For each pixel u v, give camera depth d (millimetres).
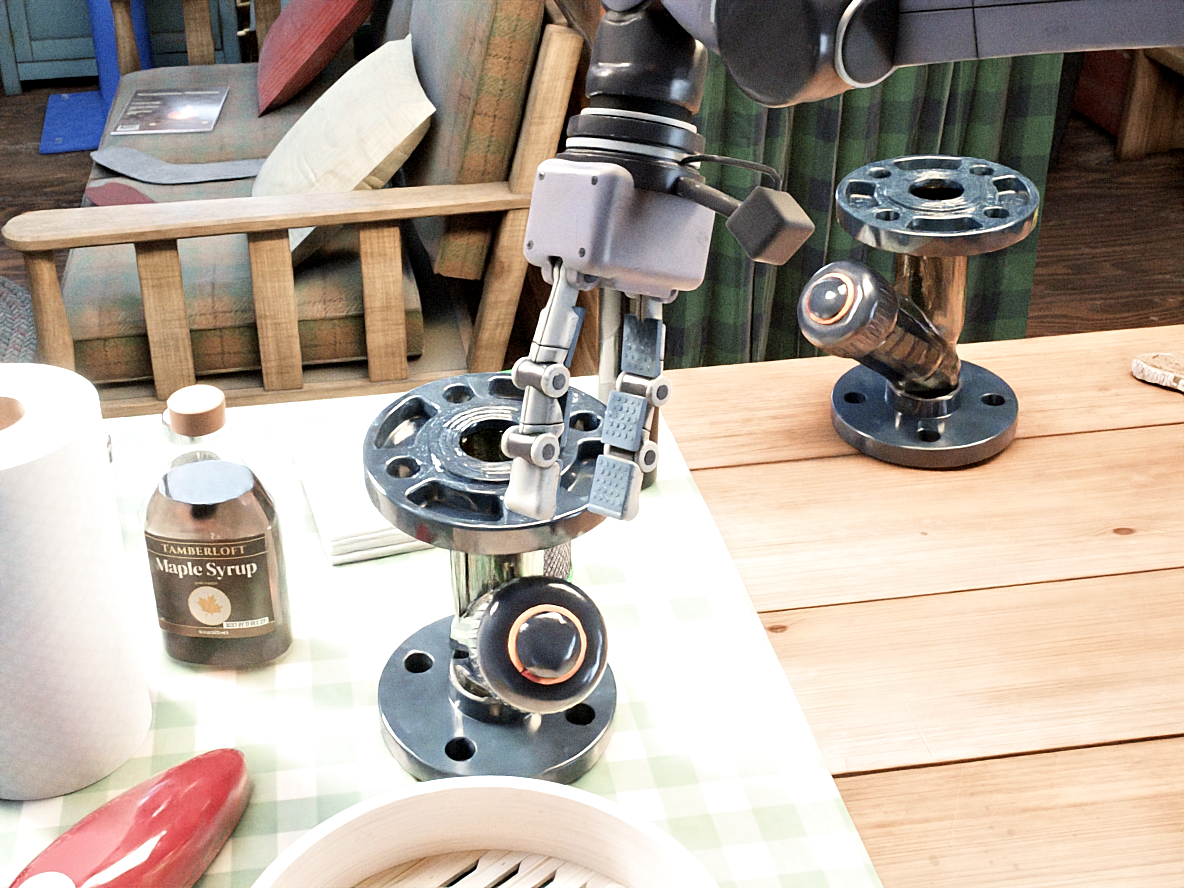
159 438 1256
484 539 771
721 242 2183
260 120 3001
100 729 889
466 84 2143
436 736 896
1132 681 956
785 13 582
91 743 887
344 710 951
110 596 870
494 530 768
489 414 850
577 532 785
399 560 1093
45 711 861
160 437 1258
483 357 2268
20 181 3892
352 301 2281
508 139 2171
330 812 873
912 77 2088
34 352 3027
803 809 865
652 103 666
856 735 920
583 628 785
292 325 2218
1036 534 1102
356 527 1085
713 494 1161
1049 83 2153
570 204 663
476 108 2143
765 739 917
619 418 714
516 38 2103
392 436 860
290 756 915
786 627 1014
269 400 2264
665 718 936
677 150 667
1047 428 1234
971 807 865
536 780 802
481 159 2176
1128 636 996
